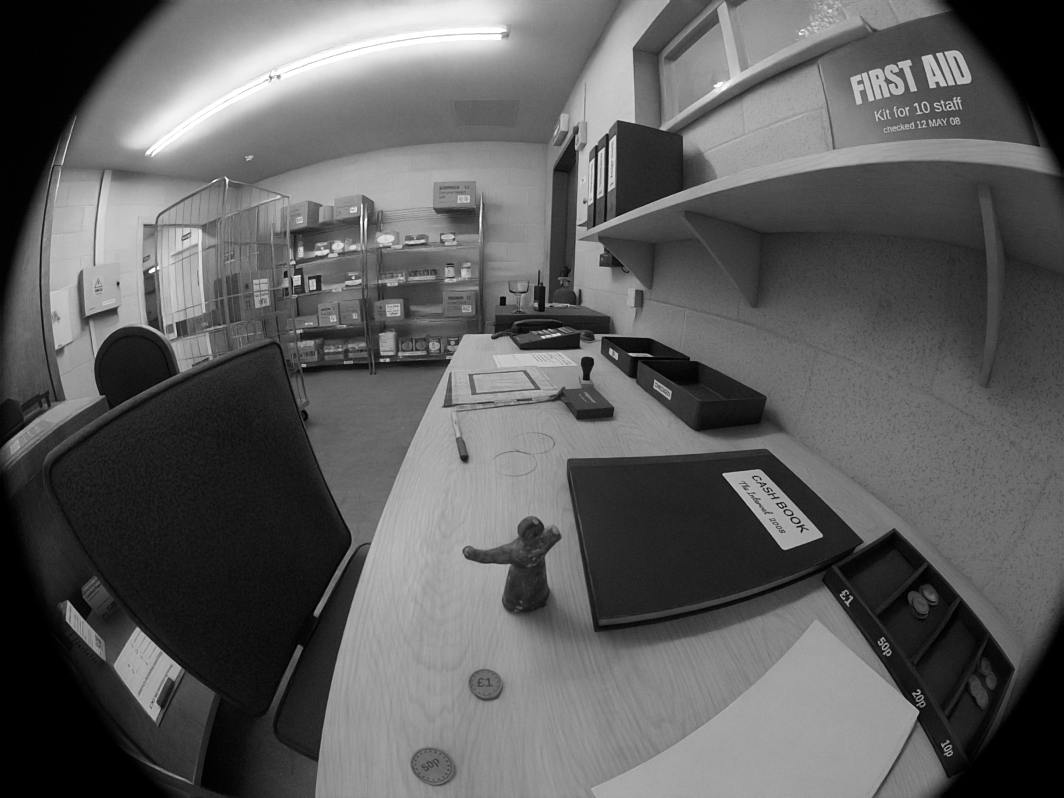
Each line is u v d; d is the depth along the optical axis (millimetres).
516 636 184
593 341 1138
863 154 121
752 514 271
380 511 1232
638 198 709
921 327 216
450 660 159
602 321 1354
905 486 241
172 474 164
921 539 189
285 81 865
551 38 1091
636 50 787
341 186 2623
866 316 309
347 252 2624
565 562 254
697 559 225
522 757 99
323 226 2546
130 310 990
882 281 269
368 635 163
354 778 60
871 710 60
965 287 134
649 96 894
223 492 240
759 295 546
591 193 890
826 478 348
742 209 380
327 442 1720
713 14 425
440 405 562
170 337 2517
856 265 310
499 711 128
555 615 202
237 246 2032
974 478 129
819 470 369
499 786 79
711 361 733
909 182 104
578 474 344
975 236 85
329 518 460
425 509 305
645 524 269
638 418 539
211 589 174
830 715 76
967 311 138
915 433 233
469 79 1526
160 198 973
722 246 499
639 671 155
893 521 235
